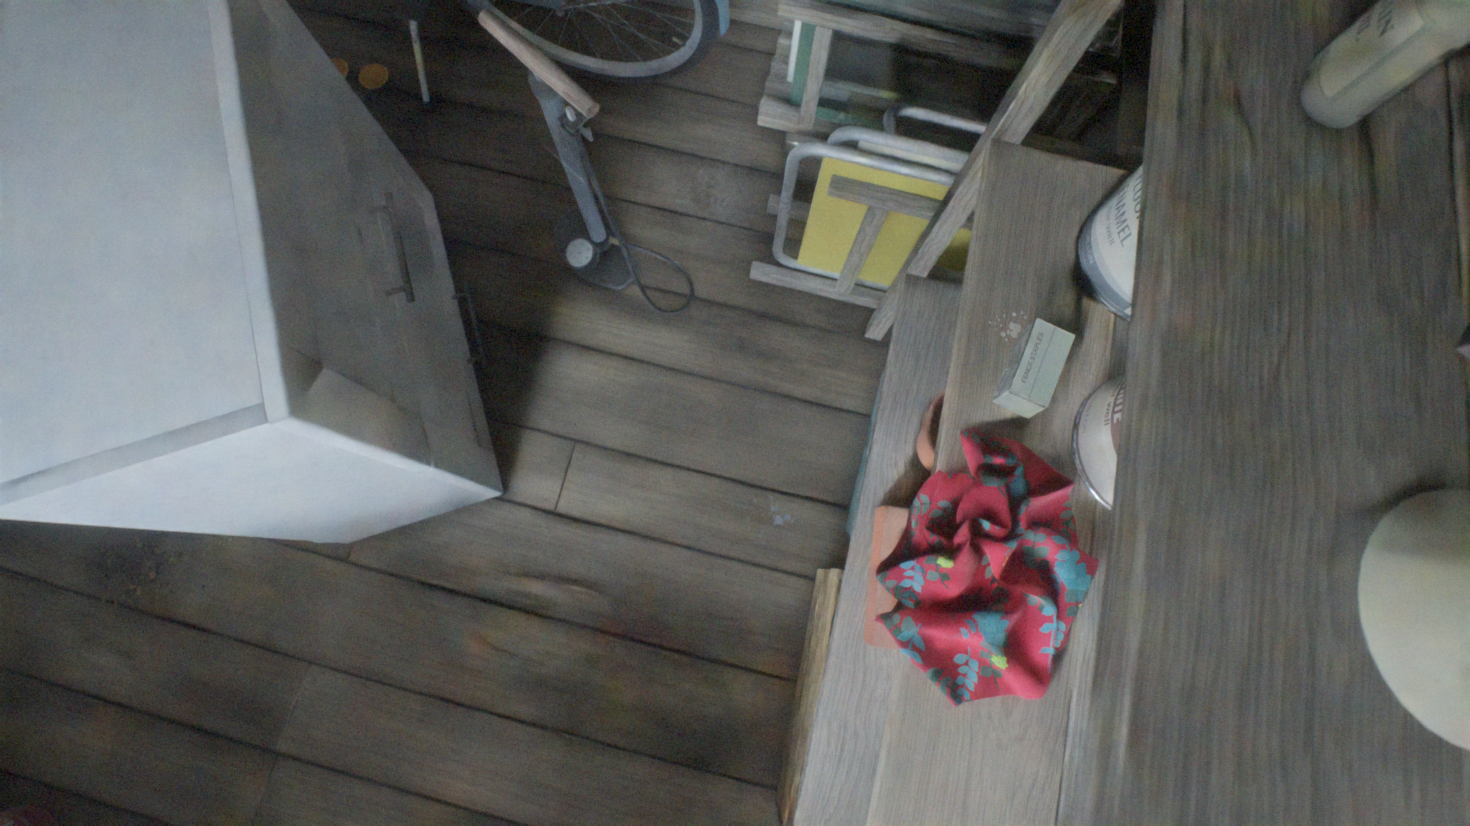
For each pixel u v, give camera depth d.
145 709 1.310
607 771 1.314
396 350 1.069
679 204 1.633
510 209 1.616
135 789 1.272
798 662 1.378
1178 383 0.348
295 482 0.913
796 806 0.993
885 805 0.634
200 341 0.720
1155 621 0.317
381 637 1.363
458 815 1.284
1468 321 0.364
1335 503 0.335
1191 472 0.337
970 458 0.711
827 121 1.664
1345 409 0.348
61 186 0.763
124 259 0.742
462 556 1.409
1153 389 0.350
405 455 0.975
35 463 0.681
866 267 1.482
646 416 1.499
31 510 0.706
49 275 0.734
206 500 0.862
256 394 0.708
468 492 1.319
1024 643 0.668
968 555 0.657
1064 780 0.644
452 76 1.707
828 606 1.191
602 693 1.351
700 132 1.686
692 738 1.335
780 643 1.387
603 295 1.567
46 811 1.250
